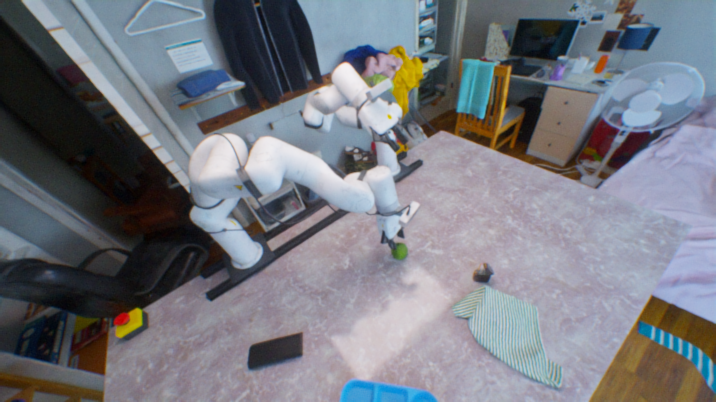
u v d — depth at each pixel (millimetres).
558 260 838
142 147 4191
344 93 766
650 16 1789
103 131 3139
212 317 880
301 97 2118
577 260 828
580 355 648
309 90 2110
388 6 2187
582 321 701
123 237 2223
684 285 1221
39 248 1543
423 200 1135
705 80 1745
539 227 941
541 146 2387
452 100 3412
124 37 1355
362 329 775
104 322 1707
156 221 1871
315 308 846
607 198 989
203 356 789
